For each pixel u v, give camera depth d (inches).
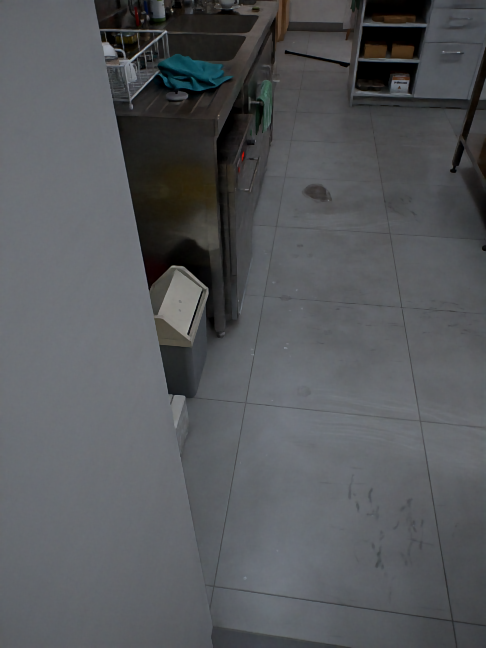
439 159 124.79
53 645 8.73
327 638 44.89
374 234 97.68
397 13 144.70
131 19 85.58
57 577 8.63
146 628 14.98
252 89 77.11
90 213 8.53
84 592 9.90
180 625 20.37
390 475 57.38
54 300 7.59
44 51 6.68
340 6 231.93
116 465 11.02
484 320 77.97
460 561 49.98
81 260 8.36
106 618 11.34
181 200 60.33
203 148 54.62
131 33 78.06
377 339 74.79
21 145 6.37
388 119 146.86
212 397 66.39
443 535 52.00
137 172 58.53
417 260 90.73
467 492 55.70
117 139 13.68
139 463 12.68
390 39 152.43
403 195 110.13
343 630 45.37
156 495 14.64
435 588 48.06
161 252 66.26
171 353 59.80
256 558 50.31
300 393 66.83
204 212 61.06
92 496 9.83
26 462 7.24
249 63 72.18
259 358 71.89
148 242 65.41
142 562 13.85
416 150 129.20
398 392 66.86
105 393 9.98
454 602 47.10
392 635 45.04
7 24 5.87
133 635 13.66
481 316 78.70
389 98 154.40
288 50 211.46
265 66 88.42
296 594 47.71
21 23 6.13
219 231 62.36
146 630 15.01
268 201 108.36
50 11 6.73
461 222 101.04
